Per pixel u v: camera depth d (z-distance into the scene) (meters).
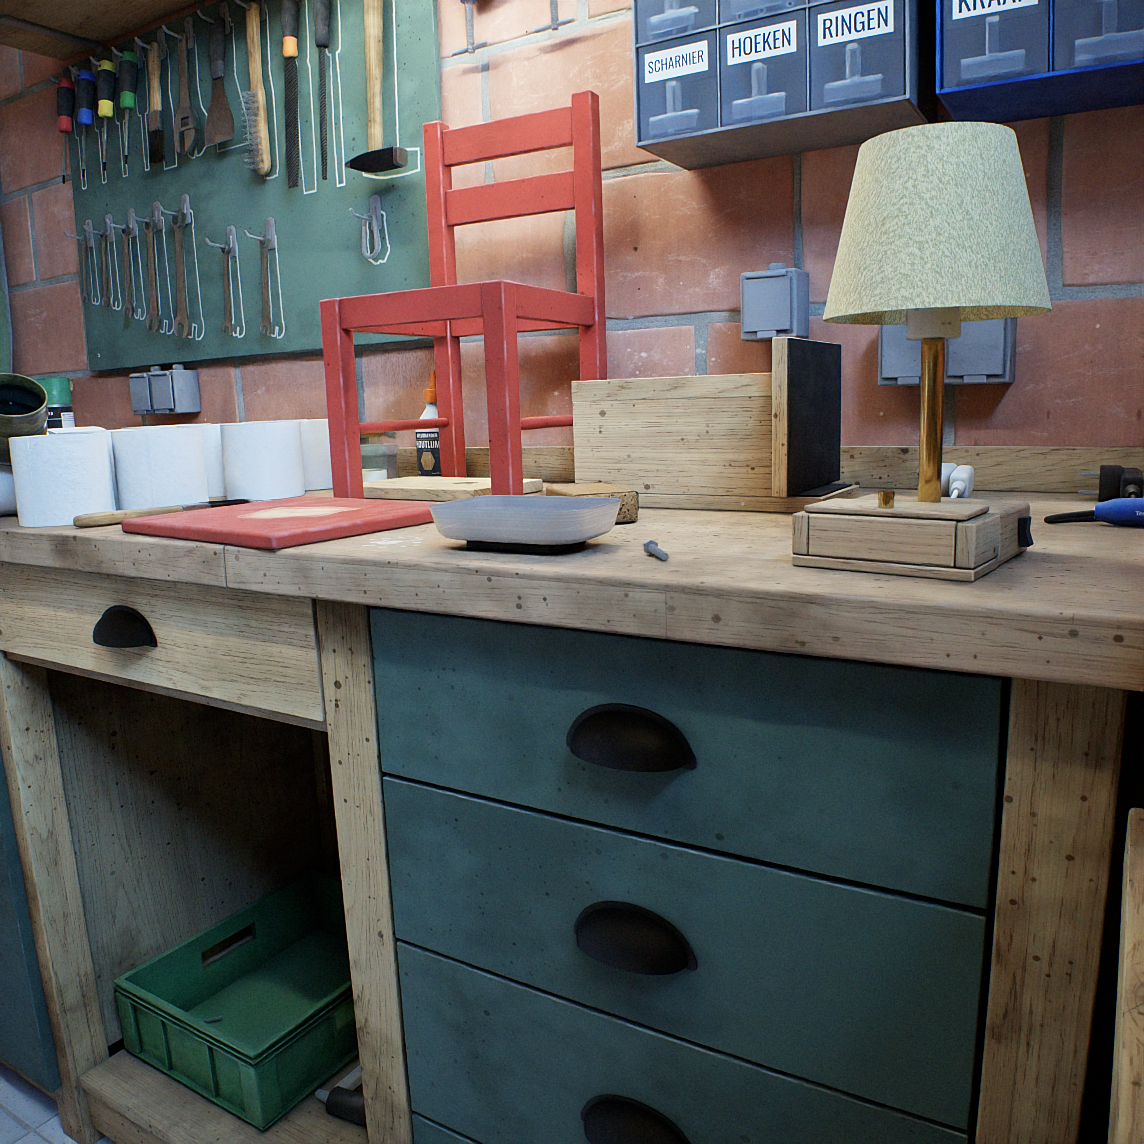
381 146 1.356
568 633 0.675
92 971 1.259
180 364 1.726
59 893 1.213
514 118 1.200
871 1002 0.598
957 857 0.554
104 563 0.918
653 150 1.068
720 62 0.986
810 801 0.598
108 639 0.942
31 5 1.534
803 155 1.099
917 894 0.571
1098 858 0.511
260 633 0.854
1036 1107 0.552
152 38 1.625
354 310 1.085
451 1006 0.806
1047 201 0.975
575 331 1.301
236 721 1.481
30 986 1.212
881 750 0.568
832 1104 0.626
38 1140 1.274
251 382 1.662
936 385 0.632
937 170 0.565
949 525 0.553
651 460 0.972
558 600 0.638
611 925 0.678
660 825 0.661
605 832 0.688
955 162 0.563
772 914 0.626
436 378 1.317
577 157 1.163
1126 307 0.951
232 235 1.593
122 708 1.306
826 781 0.590
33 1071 1.258
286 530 0.793
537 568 0.649
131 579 0.949
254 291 1.590
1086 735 0.505
